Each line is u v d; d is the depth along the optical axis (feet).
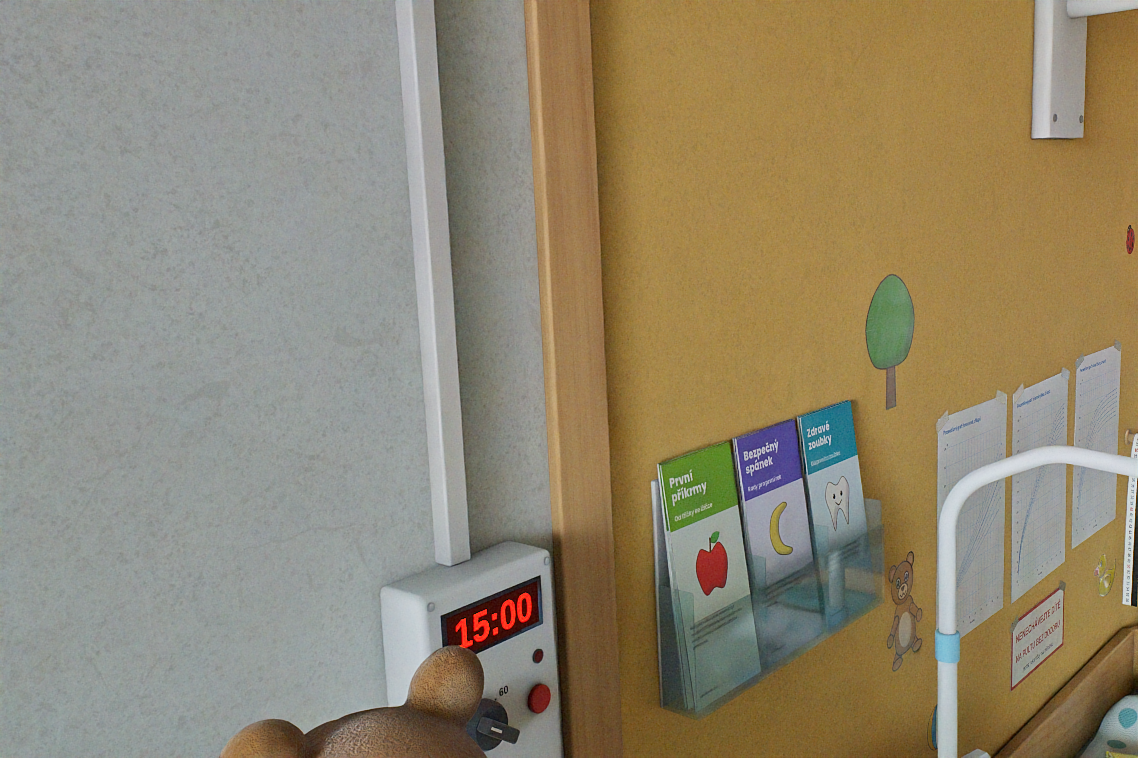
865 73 3.685
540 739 2.502
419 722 1.677
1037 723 5.226
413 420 2.349
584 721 2.782
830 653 3.797
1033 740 5.135
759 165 3.258
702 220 3.067
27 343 1.755
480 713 2.305
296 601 2.163
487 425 2.511
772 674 3.521
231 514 2.043
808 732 3.721
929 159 4.087
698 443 3.131
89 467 1.842
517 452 2.590
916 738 4.367
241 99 1.998
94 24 1.797
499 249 2.499
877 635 4.053
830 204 3.580
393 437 2.312
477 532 2.512
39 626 1.801
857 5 3.612
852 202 3.685
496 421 2.532
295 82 2.078
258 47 2.016
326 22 2.119
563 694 2.750
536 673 2.476
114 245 1.846
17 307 1.740
